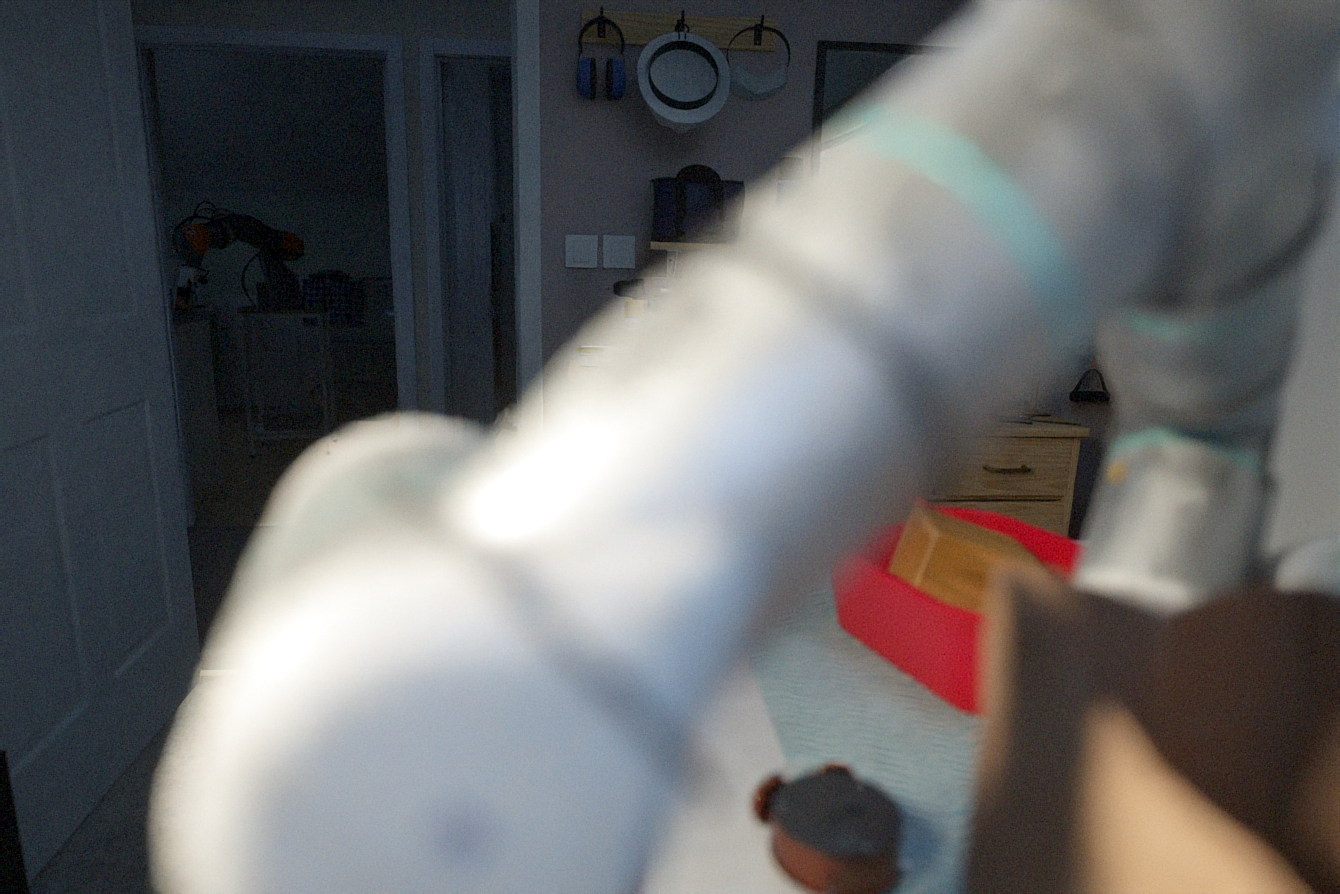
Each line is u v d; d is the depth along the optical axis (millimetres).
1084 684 433
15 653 1626
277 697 178
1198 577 536
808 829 702
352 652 180
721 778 840
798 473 216
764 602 224
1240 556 550
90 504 1881
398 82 3411
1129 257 238
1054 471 2067
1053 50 235
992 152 227
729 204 2104
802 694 1002
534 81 2159
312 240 6263
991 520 1254
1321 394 1328
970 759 881
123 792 1961
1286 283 444
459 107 3745
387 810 188
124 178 2032
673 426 215
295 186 6127
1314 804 418
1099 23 235
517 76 2153
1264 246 416
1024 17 247
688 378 219
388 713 183
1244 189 254
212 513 3969
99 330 1920
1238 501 559
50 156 1750
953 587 1025
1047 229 225
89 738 1874
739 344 220
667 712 206
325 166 5976
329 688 178
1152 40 232
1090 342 254
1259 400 514
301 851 183
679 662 205
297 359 5855
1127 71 230
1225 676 427
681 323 229
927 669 993
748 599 219
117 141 2004
